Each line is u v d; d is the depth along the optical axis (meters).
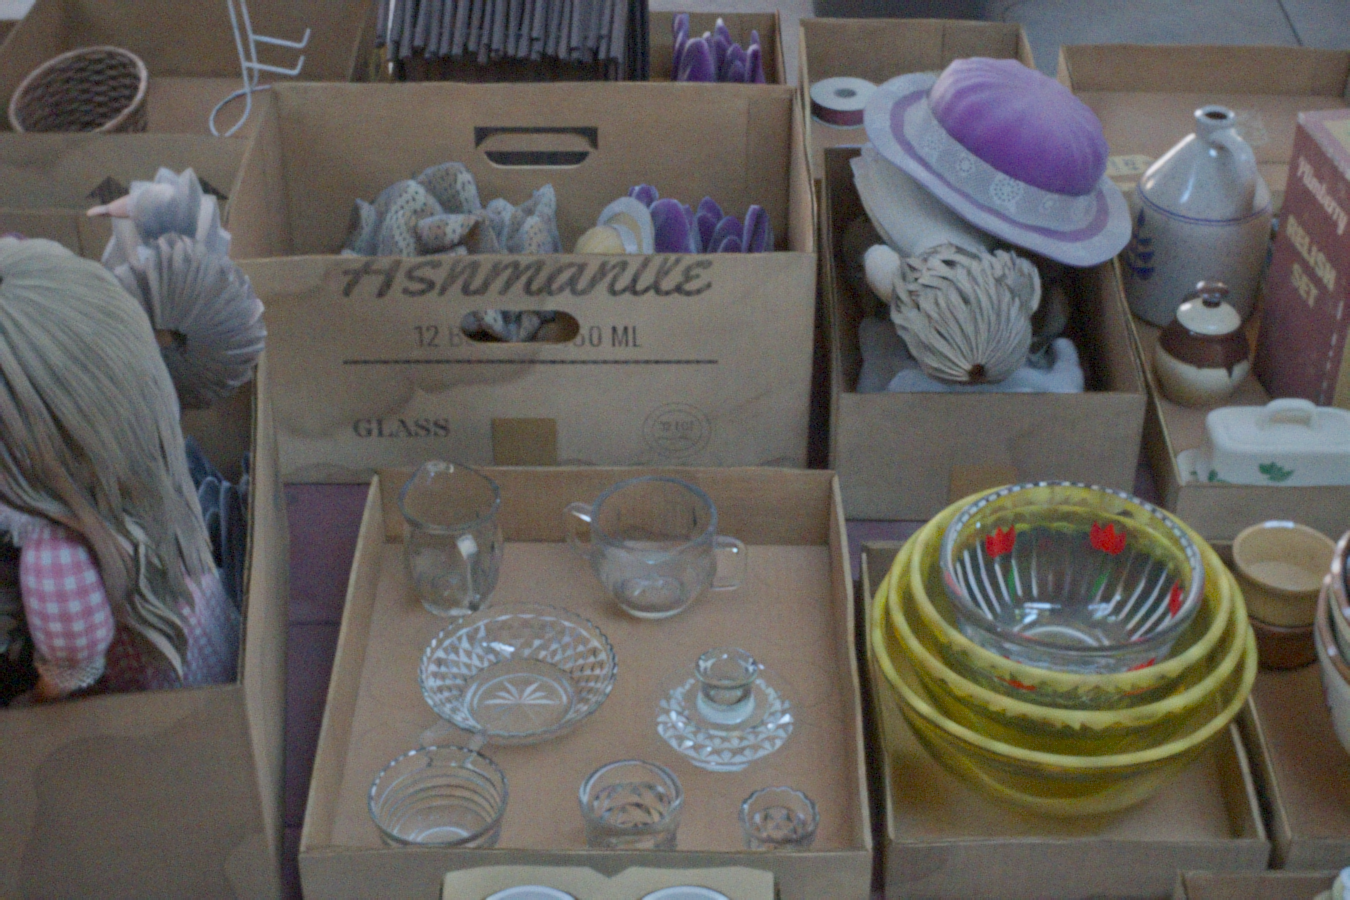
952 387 1.662
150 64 2.267
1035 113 1.725
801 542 1.647
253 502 1.386
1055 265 1.841
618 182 1.876
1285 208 1.739
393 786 1.443
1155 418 1.718
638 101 1.832
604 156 1.861
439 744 1.475
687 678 1.528
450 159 1.863
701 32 2.244
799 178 1.755
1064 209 1.736
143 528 1.153
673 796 1.436
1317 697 1.514
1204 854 1.339
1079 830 1.411
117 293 1.092
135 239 1.395
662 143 1.855
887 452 1.641
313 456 1.699
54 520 1.126
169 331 1.232
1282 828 1.352
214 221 1.463
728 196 1.884
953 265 1.639
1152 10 4.290
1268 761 1.386
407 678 1.528
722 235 1.835
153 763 1.243
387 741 1.477
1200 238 1.826
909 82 1.843
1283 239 1.748
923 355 1.620
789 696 1.513
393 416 1.678
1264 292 1.936
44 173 1.941
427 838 1.405
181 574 1.194
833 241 1.966
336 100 1.829
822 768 1.456
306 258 1.595
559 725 1.490
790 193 1.866
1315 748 1.472
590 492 1.624
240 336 1.242
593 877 1.267
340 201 1.885
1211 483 1.633
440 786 1.443
